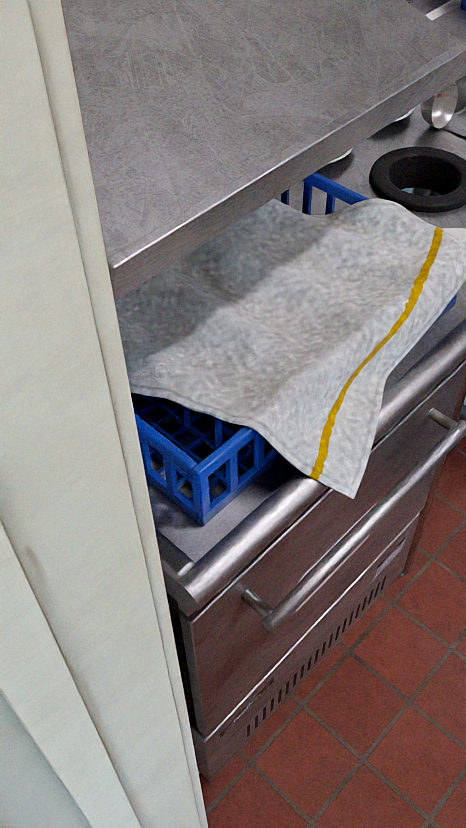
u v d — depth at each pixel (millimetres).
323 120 782
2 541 322
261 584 1030
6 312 273
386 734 1566
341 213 1105
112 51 773
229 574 799
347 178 1291
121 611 470
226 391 882
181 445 916
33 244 265
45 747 465
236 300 994
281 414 832
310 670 1559
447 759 1533
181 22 815
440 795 1490
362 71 832
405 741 1556
